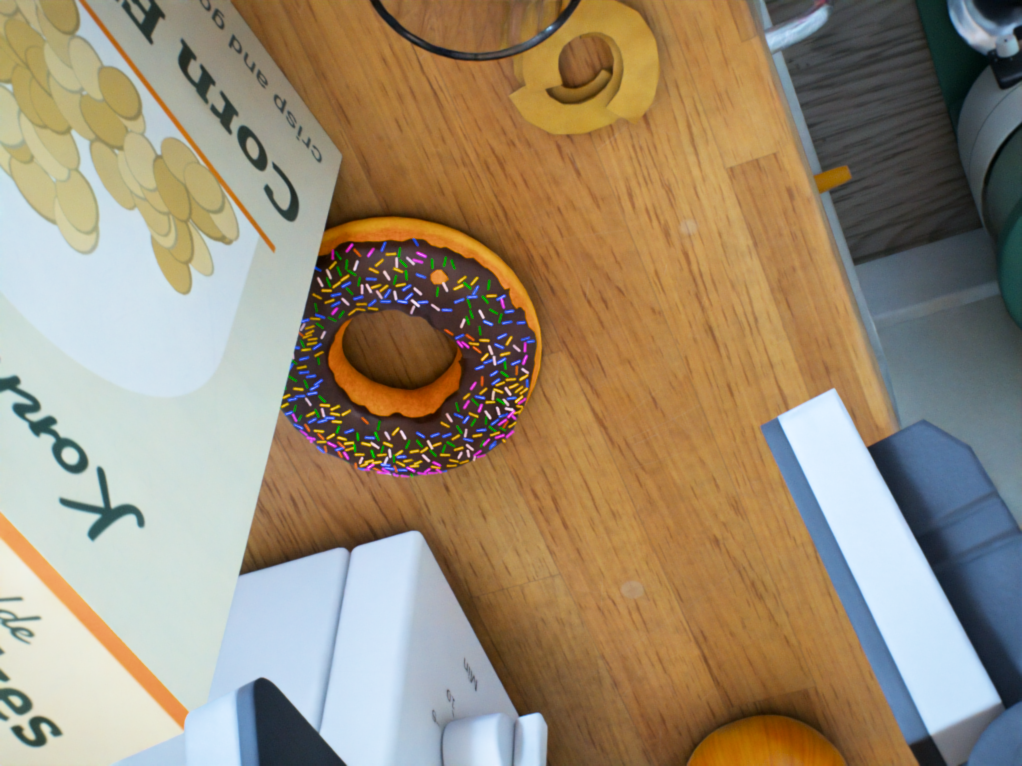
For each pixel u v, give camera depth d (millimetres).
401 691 661
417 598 706
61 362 441
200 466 478
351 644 690
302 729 161
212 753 151
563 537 753
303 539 760
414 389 716
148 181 519
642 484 736
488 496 743
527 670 795
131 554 432
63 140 487
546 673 795
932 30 1586
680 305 689
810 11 916
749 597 766
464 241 658
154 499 451
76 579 409
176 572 446
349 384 692
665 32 629
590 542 754
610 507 743
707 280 682
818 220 667
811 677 789
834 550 135
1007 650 127
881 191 1681
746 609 770
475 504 746
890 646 127
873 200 1687
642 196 664
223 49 605
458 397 681
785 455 145
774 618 772
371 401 695
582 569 762
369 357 709
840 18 1591
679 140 651
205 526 467
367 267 650
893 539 134
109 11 543
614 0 611
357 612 704
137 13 560
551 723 811
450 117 650
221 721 153
